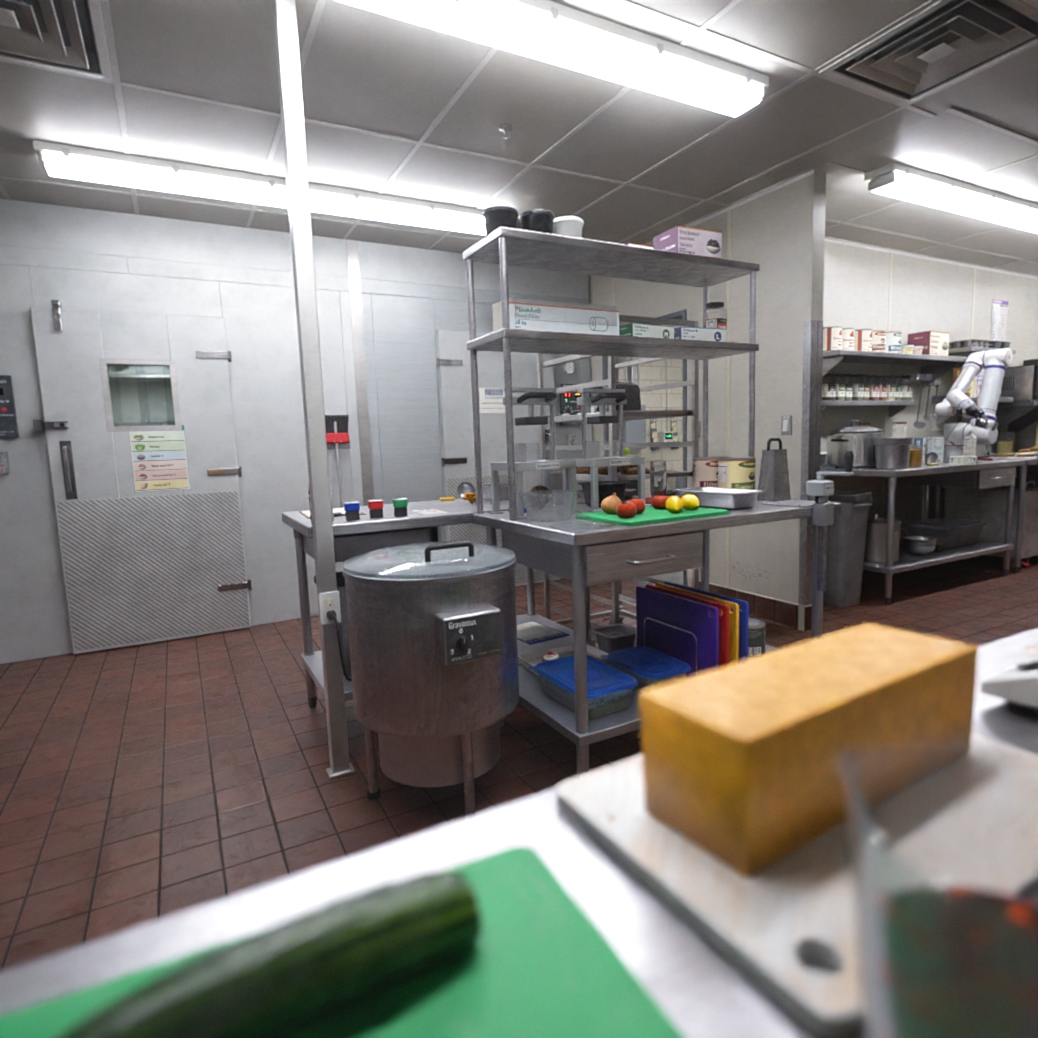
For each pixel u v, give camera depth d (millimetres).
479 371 4894
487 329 4978
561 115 2837
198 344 3977
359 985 291
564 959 326
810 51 2422
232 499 4148
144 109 2672
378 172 3362
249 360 4194
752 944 331
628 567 2018
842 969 323
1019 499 5082
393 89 2585
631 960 340
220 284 4074
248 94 2586
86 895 1732
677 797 421
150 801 2191
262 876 1786
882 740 445
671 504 2193
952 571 5285
